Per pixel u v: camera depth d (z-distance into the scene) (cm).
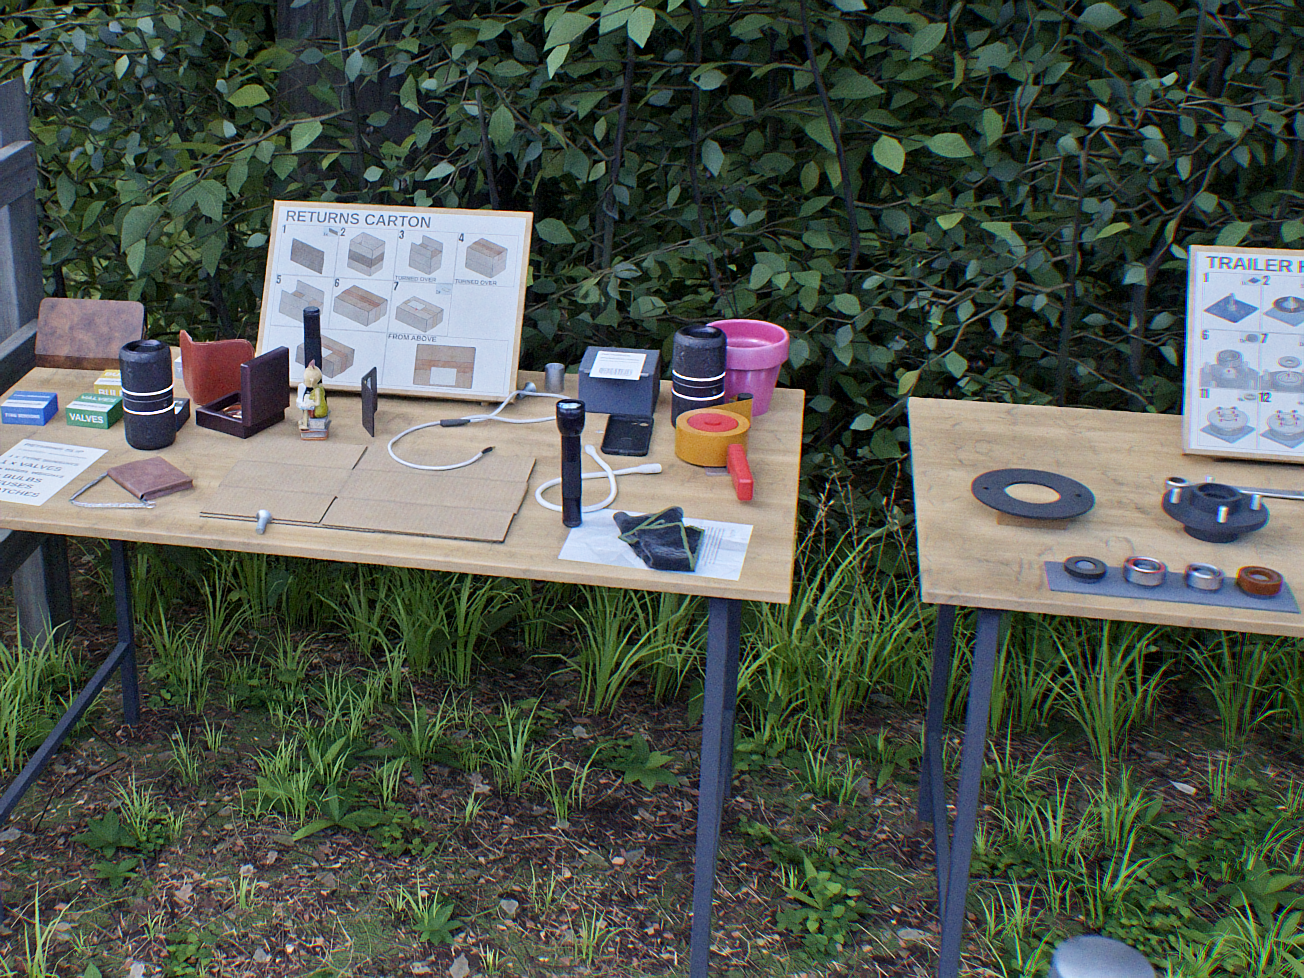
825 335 338.9
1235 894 286.2
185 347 294.3
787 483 259.4
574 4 422.7
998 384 337.9
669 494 256.9
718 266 437.0
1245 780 313.7
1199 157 365.5
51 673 360.5
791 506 252.2
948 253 336.0
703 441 263.2
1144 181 319.9
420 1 342.6
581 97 355.8
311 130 350.6
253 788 321.1
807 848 303.0
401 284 295.1
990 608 230.1
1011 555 236.7
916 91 396.5
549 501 255.7
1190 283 266.7
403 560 241.1
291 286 299.4
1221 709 328.3
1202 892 284.3
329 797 314.8
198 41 377.7
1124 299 431.0
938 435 274.4
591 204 421.2
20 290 343.5
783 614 360.0
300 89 433.8
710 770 245.2
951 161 381.6
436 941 281.2
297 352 296.9
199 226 370.0
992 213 405.0
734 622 304.8
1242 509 238.8
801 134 405.6
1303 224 326.1
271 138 363.4
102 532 251.5
